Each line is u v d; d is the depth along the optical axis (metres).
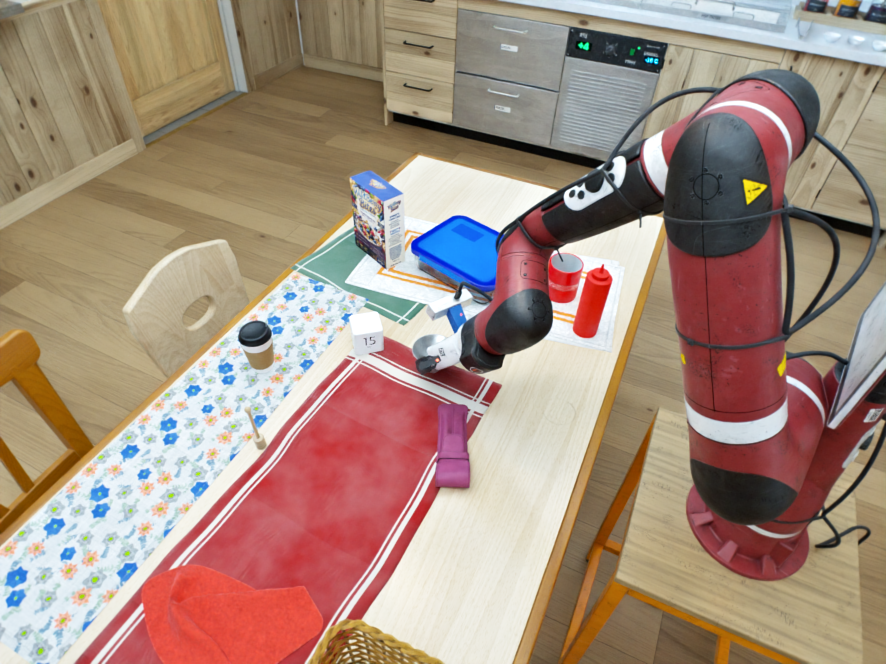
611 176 0.733
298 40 4.409
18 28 2.586
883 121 2.541
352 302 1.343
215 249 1.367
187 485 0.985
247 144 3.528
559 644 1.496
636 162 0.703
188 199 3.049
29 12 2.601
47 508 0.944
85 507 0.948
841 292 0.551
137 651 0.791
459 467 0.991
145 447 1.038
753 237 0.502
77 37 2.854
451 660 0.796
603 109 3.081
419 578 0.880
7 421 1.969
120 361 2.189
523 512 0.966
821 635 0.861
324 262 1.454
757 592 0.909
